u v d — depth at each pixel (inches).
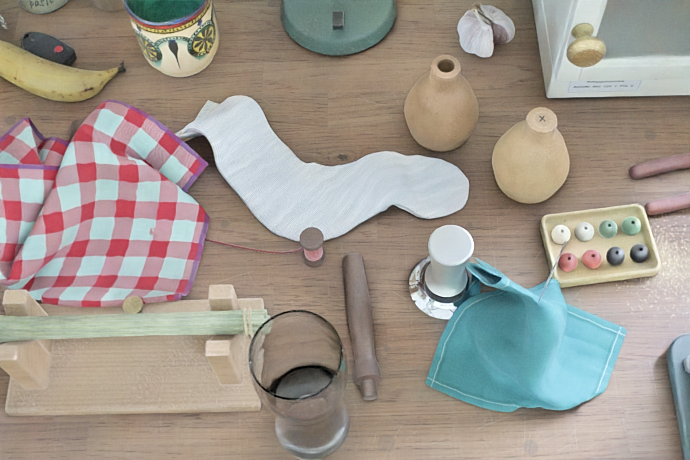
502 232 32.27
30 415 29.41
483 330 29.39
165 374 29.42
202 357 29.68
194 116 34.90
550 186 31.17
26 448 28.89
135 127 32.05
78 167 30.67
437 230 28.49
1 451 28.86
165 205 32.44
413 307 30.97
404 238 32.23
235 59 36.18
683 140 33.98
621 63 32.04
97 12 37.51
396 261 31.81
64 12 37.56
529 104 34.87
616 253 31.23
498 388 29.51
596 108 34.73
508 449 28.61
